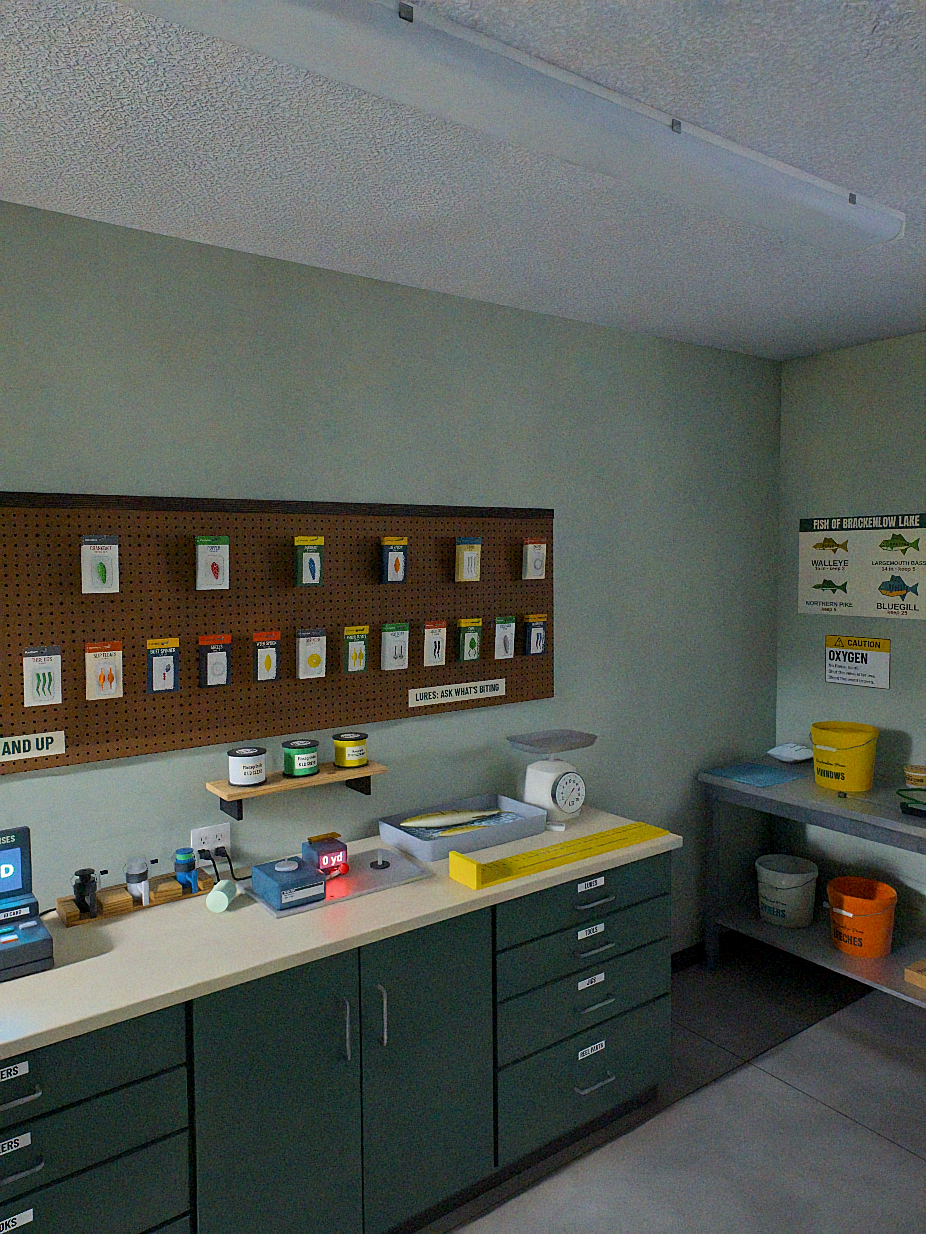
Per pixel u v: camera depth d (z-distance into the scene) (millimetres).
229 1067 1994
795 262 2714
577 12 1456
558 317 3286
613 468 3495
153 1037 1888
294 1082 2092
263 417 2619
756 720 4130
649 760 3702
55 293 2272
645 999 2821
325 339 2727
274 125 1820
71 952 2075
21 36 1514
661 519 3676
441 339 2981
